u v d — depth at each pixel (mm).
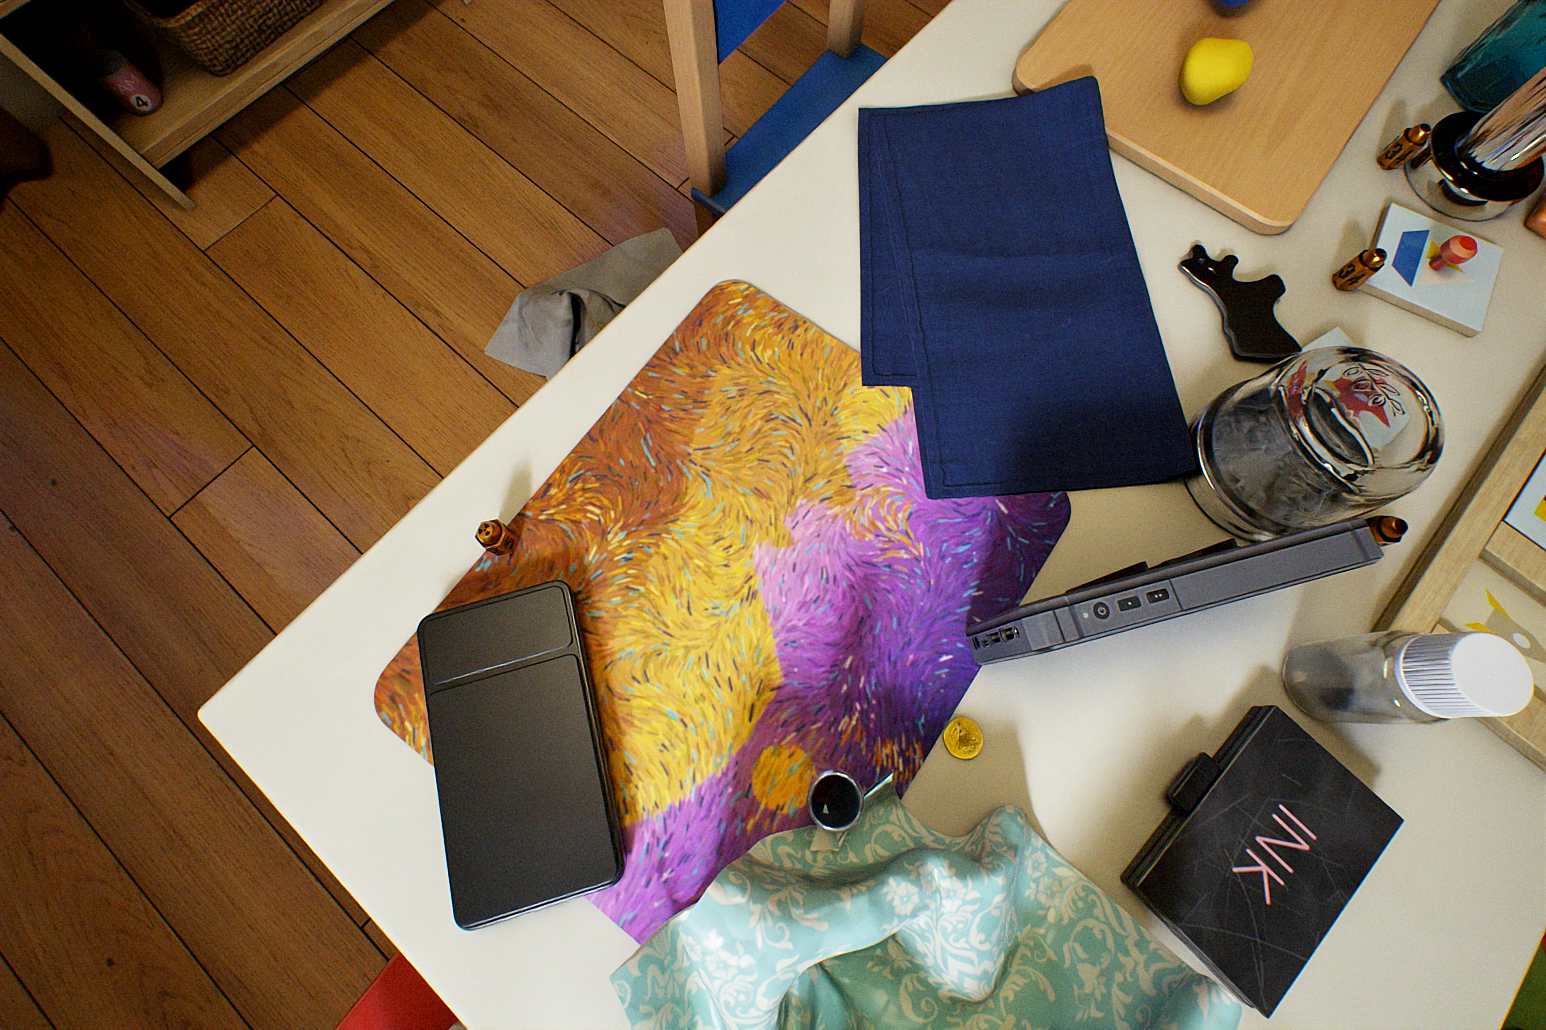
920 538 379
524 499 385
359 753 346
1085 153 444
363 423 986
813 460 391
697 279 428
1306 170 442
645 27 1210
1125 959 298
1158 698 357
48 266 1057
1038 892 329
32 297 1040
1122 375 405
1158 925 327
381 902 326
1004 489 384
